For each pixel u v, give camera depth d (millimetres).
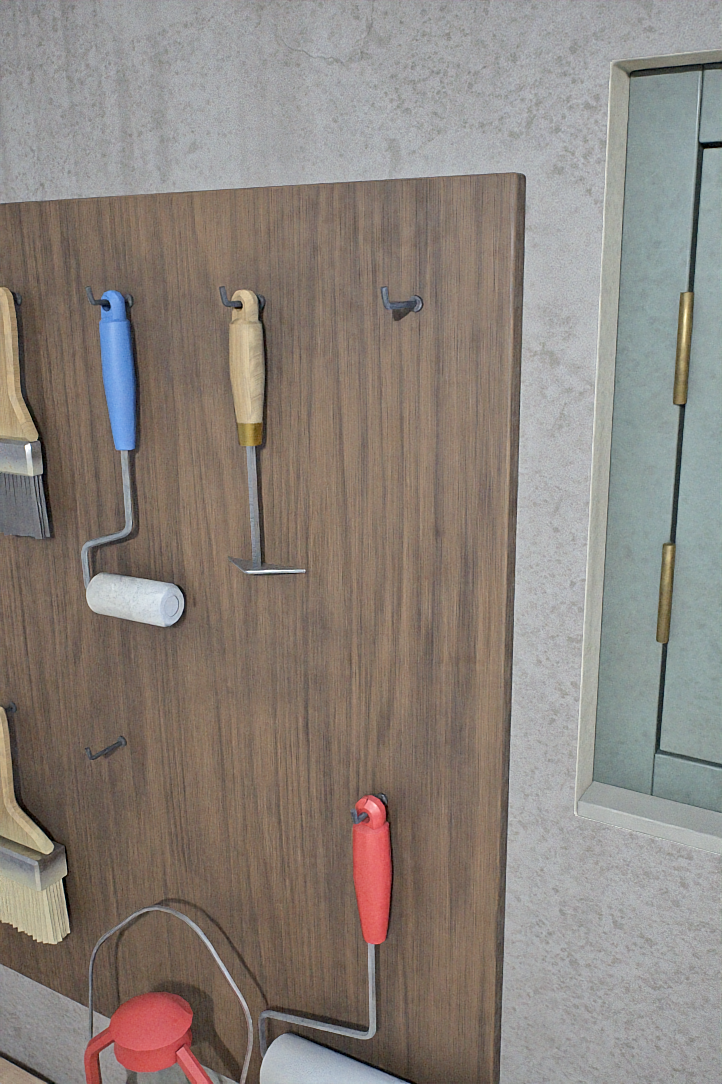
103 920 1028
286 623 804
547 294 649
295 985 902
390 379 701
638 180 636
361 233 685
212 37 731
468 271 652
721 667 686
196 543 833
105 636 920
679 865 699
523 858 766
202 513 822
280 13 698
